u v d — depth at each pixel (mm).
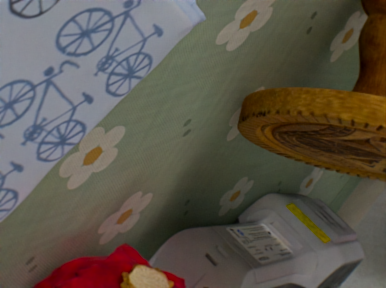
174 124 403
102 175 383
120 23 269
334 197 747
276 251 519
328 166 481
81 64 271
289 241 550
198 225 528
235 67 410
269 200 575
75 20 256
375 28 440
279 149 468
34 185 297
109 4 260
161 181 438
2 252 363
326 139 425
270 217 556
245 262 466
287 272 517
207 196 504
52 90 271
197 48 368
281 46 434
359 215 898
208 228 473
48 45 256
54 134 284
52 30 253
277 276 501
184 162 443
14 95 261
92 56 272
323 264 550
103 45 272
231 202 545
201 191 491
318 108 385
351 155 445
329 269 553
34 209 358
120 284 379
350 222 887
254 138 455
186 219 505
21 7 238
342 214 829
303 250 545
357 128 393
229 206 548
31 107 271
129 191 417
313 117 389
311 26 445
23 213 353
